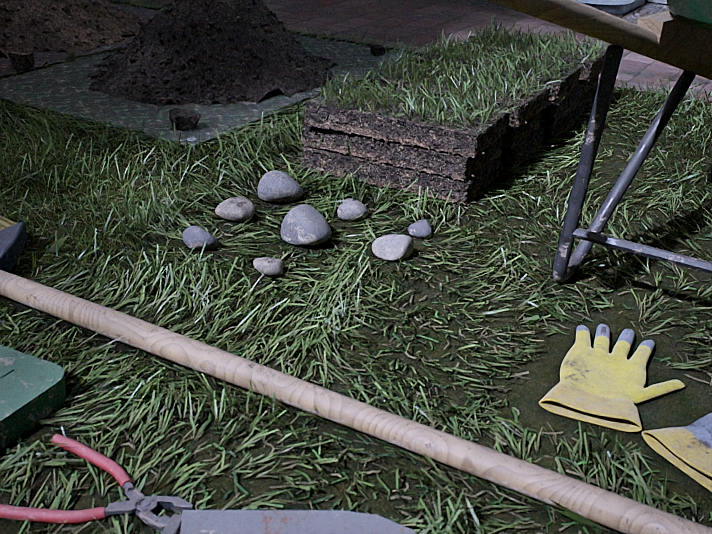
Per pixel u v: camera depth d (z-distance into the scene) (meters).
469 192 1.737
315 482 0.975
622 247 1.347
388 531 0.800
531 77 2.021
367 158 1.791
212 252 1.482
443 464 1.016
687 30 1.385
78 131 2.010
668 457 1.046
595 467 1.017
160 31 2.356
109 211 1.540
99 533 0.887
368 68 2.673
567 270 1.449
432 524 0.882
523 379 1.186
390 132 1.742
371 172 1.794
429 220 1.644
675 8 1.284
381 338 1.261
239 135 1.956
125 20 2.968
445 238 1.588
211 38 2.332
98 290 1.338
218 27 2.352
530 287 1.433
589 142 1.312
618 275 1.491
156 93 2.242
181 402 1.077
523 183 1.868
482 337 1.269
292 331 1.230
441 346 1.251
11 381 1.052
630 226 1.619
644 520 0.905
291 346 1.199
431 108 1.777
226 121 2.124
